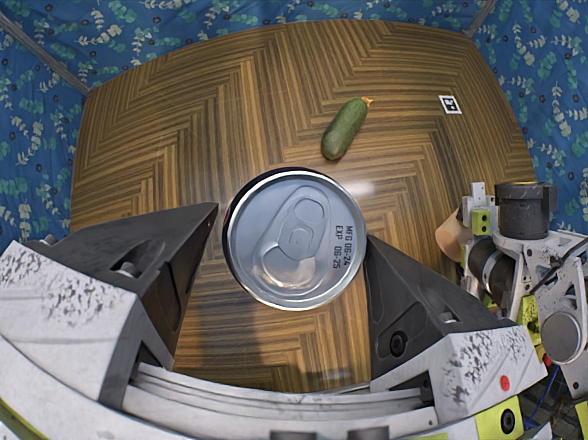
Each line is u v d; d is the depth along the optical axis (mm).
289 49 460
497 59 402
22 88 233
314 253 89
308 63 453
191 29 428
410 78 442
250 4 395
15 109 229
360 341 382
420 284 67
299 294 90
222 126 440
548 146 336
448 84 438
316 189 88
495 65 421
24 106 254
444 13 403
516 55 327
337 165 421
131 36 376
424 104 432
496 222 242
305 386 375
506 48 348
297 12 441
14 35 142
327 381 374
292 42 463
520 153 411
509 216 157
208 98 450
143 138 447
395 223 405
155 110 454
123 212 428
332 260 90
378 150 422
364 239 87
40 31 199
